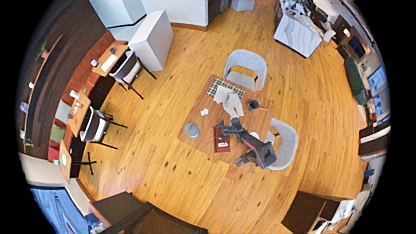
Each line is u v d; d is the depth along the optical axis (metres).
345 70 2.125
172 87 1.939
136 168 1.547
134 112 1.833
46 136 0.762
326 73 2.002
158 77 2.022
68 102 1.311
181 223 1.181
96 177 1.459
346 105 1.666
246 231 1.142
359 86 1.216
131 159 1.591
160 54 1.855
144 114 1.813
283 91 1.845
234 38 2.291
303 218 0.745
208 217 1.287
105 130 1.341
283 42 2.158
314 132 1.569
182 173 1.522
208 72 2.001
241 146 0.899
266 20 2.656
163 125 1.745
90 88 1.494
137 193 1.414
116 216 0.712
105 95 1.934
